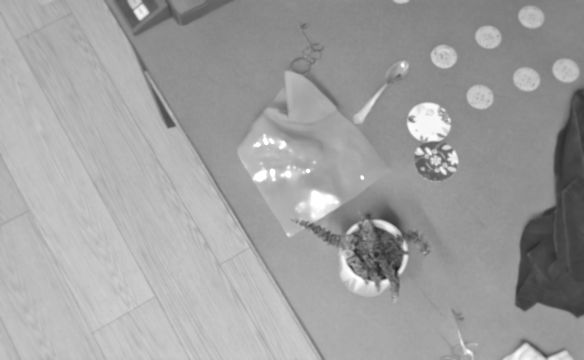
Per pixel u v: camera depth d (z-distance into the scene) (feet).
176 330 5.951
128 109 6.616
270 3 3.520
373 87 3.370
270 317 5.989
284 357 5.881
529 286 3.004
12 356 5.876
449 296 3.045
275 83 3.375
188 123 3.305
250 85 3.371
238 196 3.189
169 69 3.398
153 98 6.100
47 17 6.937
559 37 3.463
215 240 6.207
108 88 6.687
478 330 2.998
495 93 3.362
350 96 3.354
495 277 3.073
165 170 6.419
